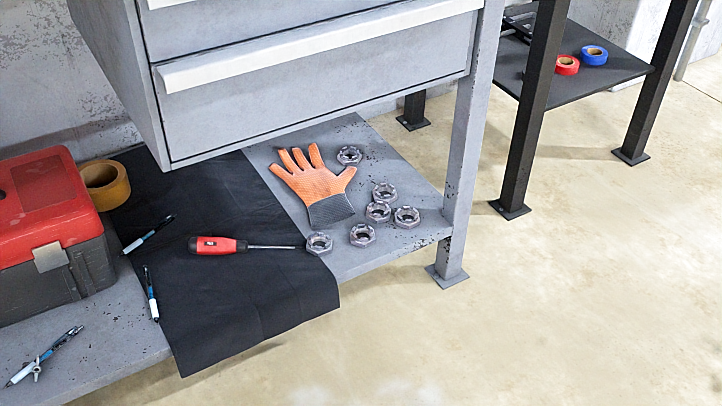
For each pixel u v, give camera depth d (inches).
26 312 42.89
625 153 67.38
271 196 52.64
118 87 37.92
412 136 69.71
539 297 53.72
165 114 32.24
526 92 53.23
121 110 56.27
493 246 57.92
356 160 55.73
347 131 59.39
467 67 41.66
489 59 41.70
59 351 41.50
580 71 60.02
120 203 51.45
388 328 51.14
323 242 49.01
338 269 47.05
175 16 29.63
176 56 30.79
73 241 41.38
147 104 31.64
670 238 59.06
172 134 33.10
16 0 47.13
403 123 71.02
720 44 82.87
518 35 64.03
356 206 52.01
